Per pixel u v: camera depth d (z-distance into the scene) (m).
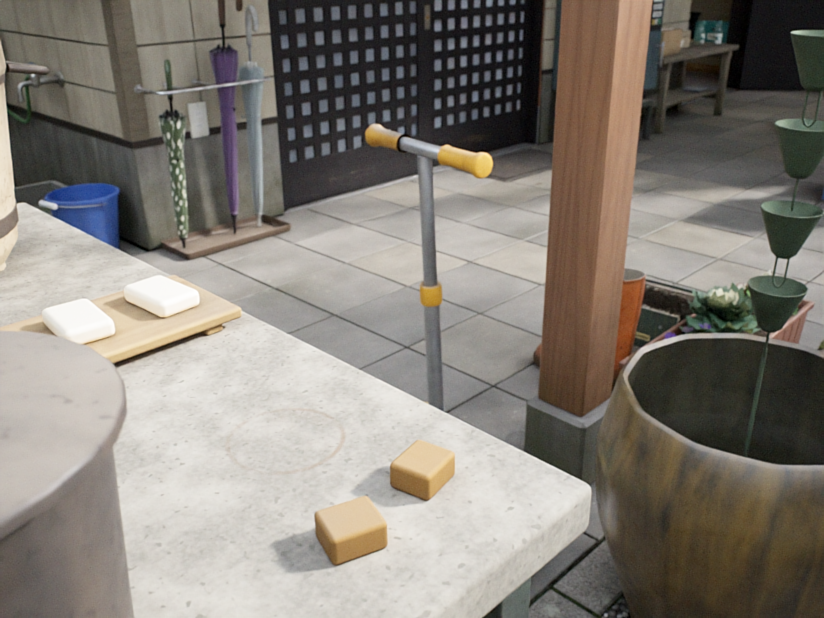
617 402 1.134
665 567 1.056
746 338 1.265
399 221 3.124
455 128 3.919
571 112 1.314
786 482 0.946
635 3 1.233
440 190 3.521
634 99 1.311
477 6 3.801
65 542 0.253
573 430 1.499
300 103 3.173
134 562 0.414
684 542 1.018
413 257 2.756
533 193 3.462
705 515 0.993
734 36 5.834
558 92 1.321
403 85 3.545
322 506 0.454
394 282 2.549
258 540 0.428
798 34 0.908
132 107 2.643
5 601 0.238
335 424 0.532
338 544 0.403
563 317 1.457
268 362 0.614
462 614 0.401
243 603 0.387
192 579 0.402
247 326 0.673
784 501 0.951
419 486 0.454
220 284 2.550
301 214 3.221
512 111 4.200
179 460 0.496
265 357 0.622
